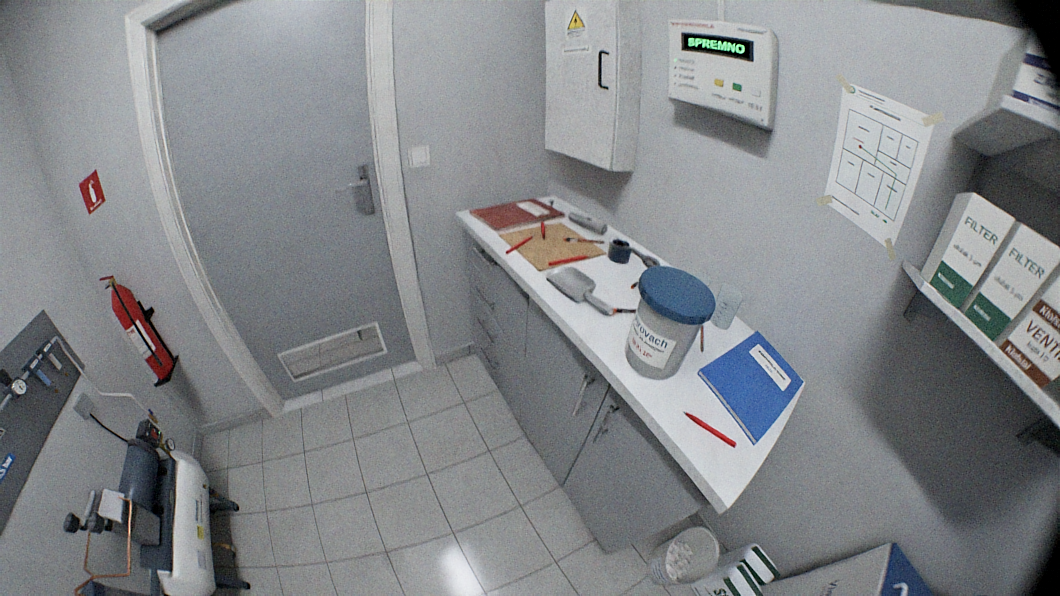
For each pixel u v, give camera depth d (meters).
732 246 0.628
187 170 0.588
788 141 0.352
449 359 1.708
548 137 1.025
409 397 1.526
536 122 1.128
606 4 0.482
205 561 0.405
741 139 0.475
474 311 1.420
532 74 0.976
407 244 1.209
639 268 0.842
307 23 0.524
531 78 0.987
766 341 0.567
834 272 0.345
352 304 1.339
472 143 1.082
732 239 0.621
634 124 0.754
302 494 1.031
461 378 1.629
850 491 0.253
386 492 1.113
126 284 0.529
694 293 0.456
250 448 1.156
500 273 1.003
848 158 0.219
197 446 1.013
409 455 1.268
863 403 0.271
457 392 1.557
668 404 0.485
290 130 0.776
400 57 0.747
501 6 0.723
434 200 1.163
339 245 1.153
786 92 0.287
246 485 0.978
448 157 1.078
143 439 0.460
